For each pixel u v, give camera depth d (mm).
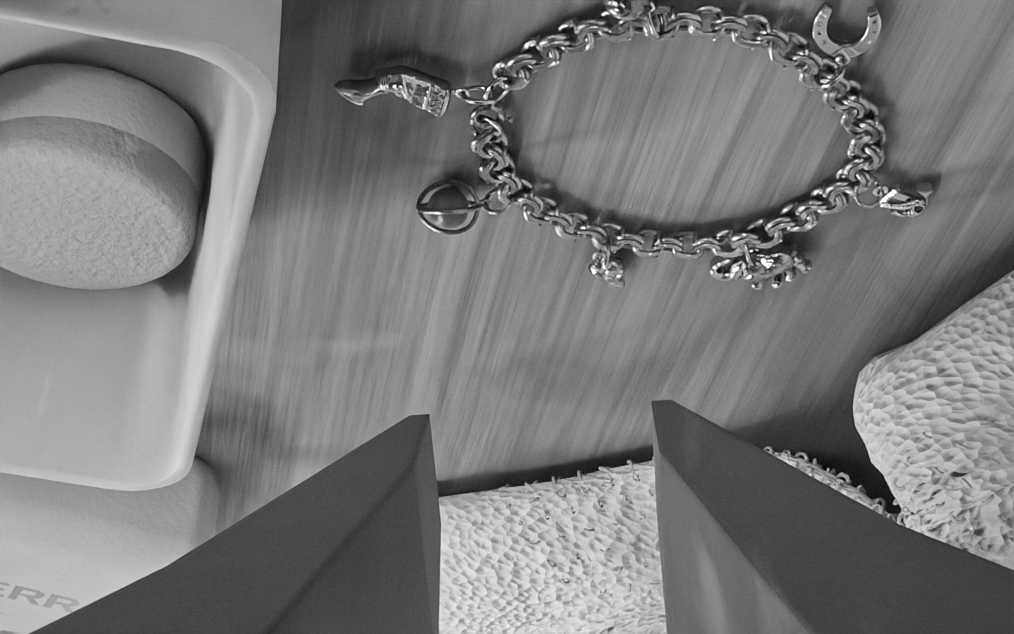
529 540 468
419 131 362
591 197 375
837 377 421
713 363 419
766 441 444
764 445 446
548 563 473
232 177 300
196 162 352
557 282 398
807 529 125
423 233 387
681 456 144
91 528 439
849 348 412
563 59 344
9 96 341
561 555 472
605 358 420
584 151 364
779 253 380
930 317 401
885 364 392
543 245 388
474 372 427
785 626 112
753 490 134
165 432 369
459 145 364
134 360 378
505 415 441
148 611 118
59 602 458
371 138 364
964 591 112
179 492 451
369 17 338
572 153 365
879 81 344
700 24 328
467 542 470
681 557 143
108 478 367
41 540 437
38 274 363
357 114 359
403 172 372
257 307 412
